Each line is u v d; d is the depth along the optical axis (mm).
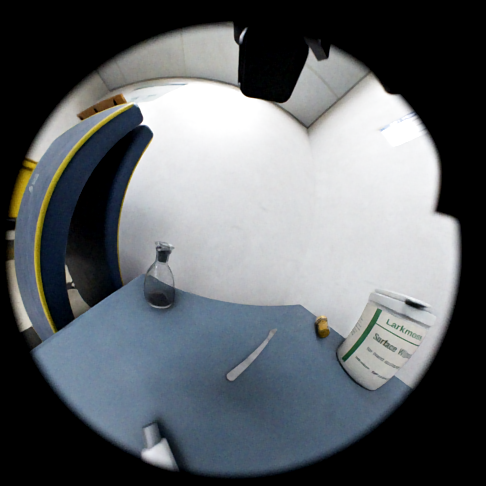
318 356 52
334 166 201
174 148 193
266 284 380
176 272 291
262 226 335
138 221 224
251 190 305
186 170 238
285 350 83
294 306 273
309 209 388
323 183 313
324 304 222
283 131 268
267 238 347
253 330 134
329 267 263
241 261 337
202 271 312
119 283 119
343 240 214
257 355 75
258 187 309
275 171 312
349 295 136
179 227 273
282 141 285
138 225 227
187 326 99
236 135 236
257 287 371
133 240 228
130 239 222
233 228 314
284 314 210
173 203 253
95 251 63
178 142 187
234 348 86
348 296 139
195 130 184
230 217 306
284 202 343
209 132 205
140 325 54
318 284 292
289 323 166
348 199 174
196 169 246
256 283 367
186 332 88
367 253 103
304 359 56
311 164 362
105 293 91
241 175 287
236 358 68
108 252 82
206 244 302
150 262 261
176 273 291
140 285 116
